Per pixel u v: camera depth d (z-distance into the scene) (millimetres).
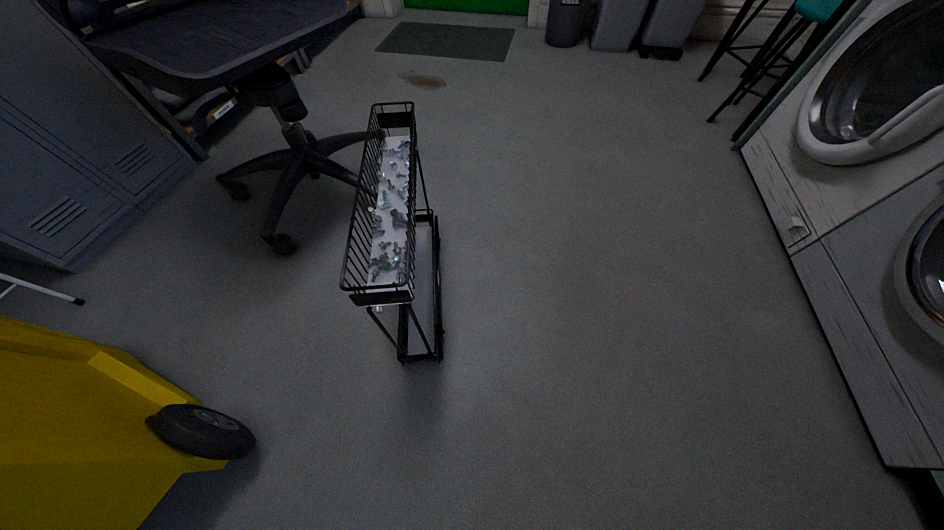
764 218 1084
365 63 1822
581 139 1364
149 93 1082
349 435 717
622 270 968
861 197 794
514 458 687
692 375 784
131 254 1029
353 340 848
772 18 1806
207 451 563
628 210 1115
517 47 1922
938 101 642
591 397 757
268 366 810
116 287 956
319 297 926
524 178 1221
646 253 1004
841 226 830
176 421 562
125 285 959
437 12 2291
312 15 728
